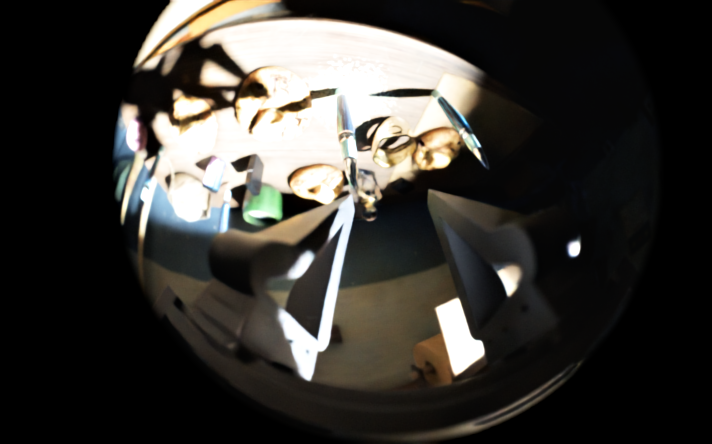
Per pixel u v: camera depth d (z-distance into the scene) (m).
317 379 0.143
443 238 0.077
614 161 0.414
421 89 0.214
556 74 0.763
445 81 0.209
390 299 0.322
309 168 0.269
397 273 0.366
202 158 0.177
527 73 1.017
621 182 0.352
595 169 0.576
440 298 0.348
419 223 0.469
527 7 0.588
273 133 0.164
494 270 0.057
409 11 0.695
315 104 0.193
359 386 0.155
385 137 0.221
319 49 0.140
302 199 0.352
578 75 0.578
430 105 0.239
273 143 0.217
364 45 0.151
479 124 0.296
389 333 0.267
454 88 0.221
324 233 0.062
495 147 0.378
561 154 0.634
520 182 0.531
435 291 0.358
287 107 0.164
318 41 0.133
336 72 0.168
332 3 0.571
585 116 0.614
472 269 0.059
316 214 0.067
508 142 0.376
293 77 0.146
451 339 0.144
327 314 0.051
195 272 0.168
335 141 0.251
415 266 0.389
